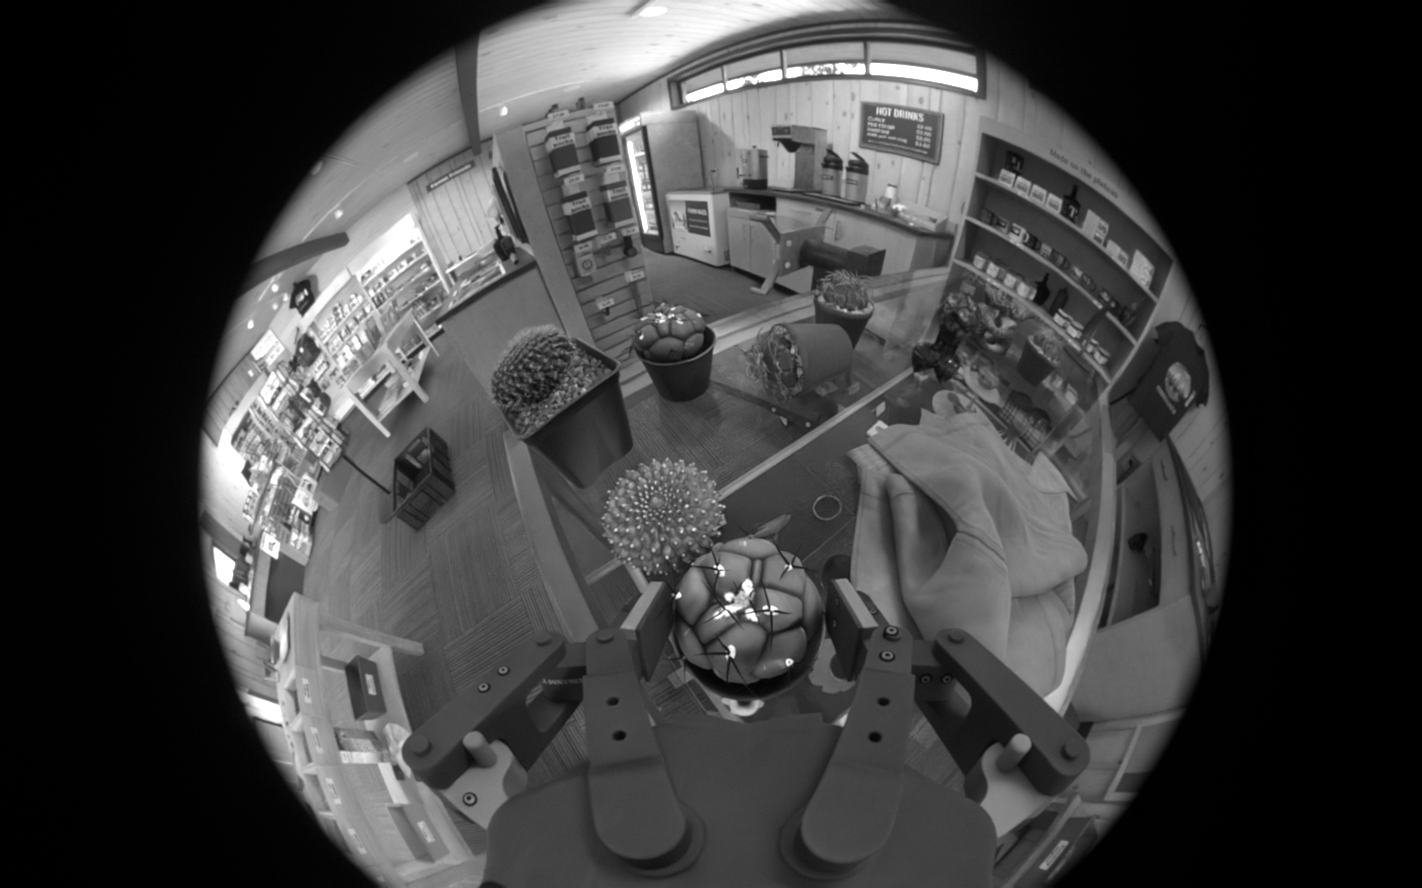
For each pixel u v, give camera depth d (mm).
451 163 1378
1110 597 648
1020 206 578
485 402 1854
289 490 1086
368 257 1319
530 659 64
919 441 199
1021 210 593
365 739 399
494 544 1253
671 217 2569
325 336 1467
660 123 1592
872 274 752
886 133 849
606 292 1245
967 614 113
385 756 431
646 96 1640
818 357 210
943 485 164
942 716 53
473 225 2493
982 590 113
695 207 2190
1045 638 109
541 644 70
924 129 632
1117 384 615
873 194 1354
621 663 66
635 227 971
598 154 615
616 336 1470
